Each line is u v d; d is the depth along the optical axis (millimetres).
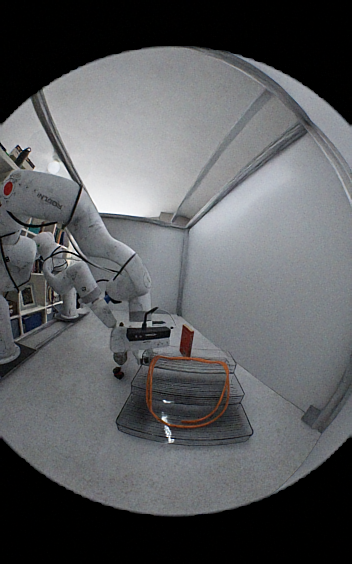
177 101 368
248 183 434
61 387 177
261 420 145
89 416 137
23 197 80
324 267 177
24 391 93
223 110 394
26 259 194
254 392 249
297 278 257
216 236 727
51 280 270
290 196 251
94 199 1843
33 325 637
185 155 997
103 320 311
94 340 483
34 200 95
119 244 260
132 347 301
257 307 398
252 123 431
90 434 96
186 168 1206
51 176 97
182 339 522
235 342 474
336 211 122
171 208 2262
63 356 297
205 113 460
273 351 291
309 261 220
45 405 102
